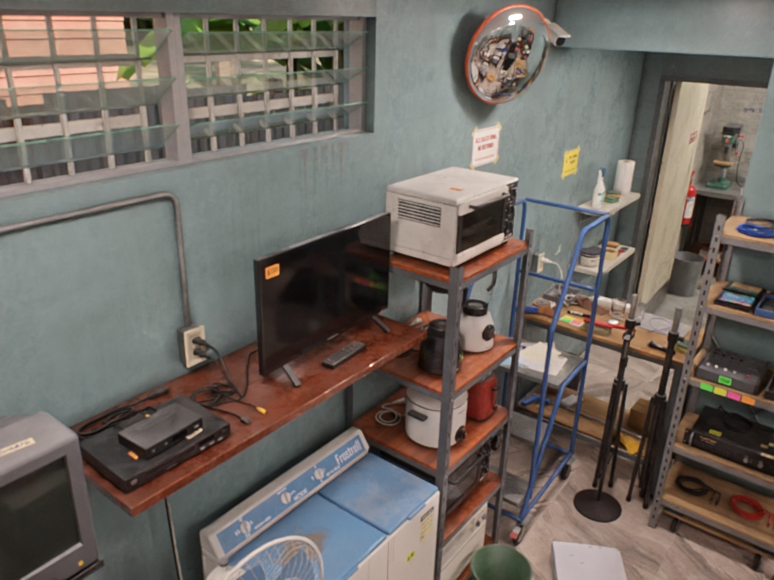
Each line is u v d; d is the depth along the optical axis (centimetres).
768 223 295.8
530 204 369.3
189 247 190.1
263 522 219.8
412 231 232.0
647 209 498.7
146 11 161.9
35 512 118.2
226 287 205.2
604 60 402.2
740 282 316.0
